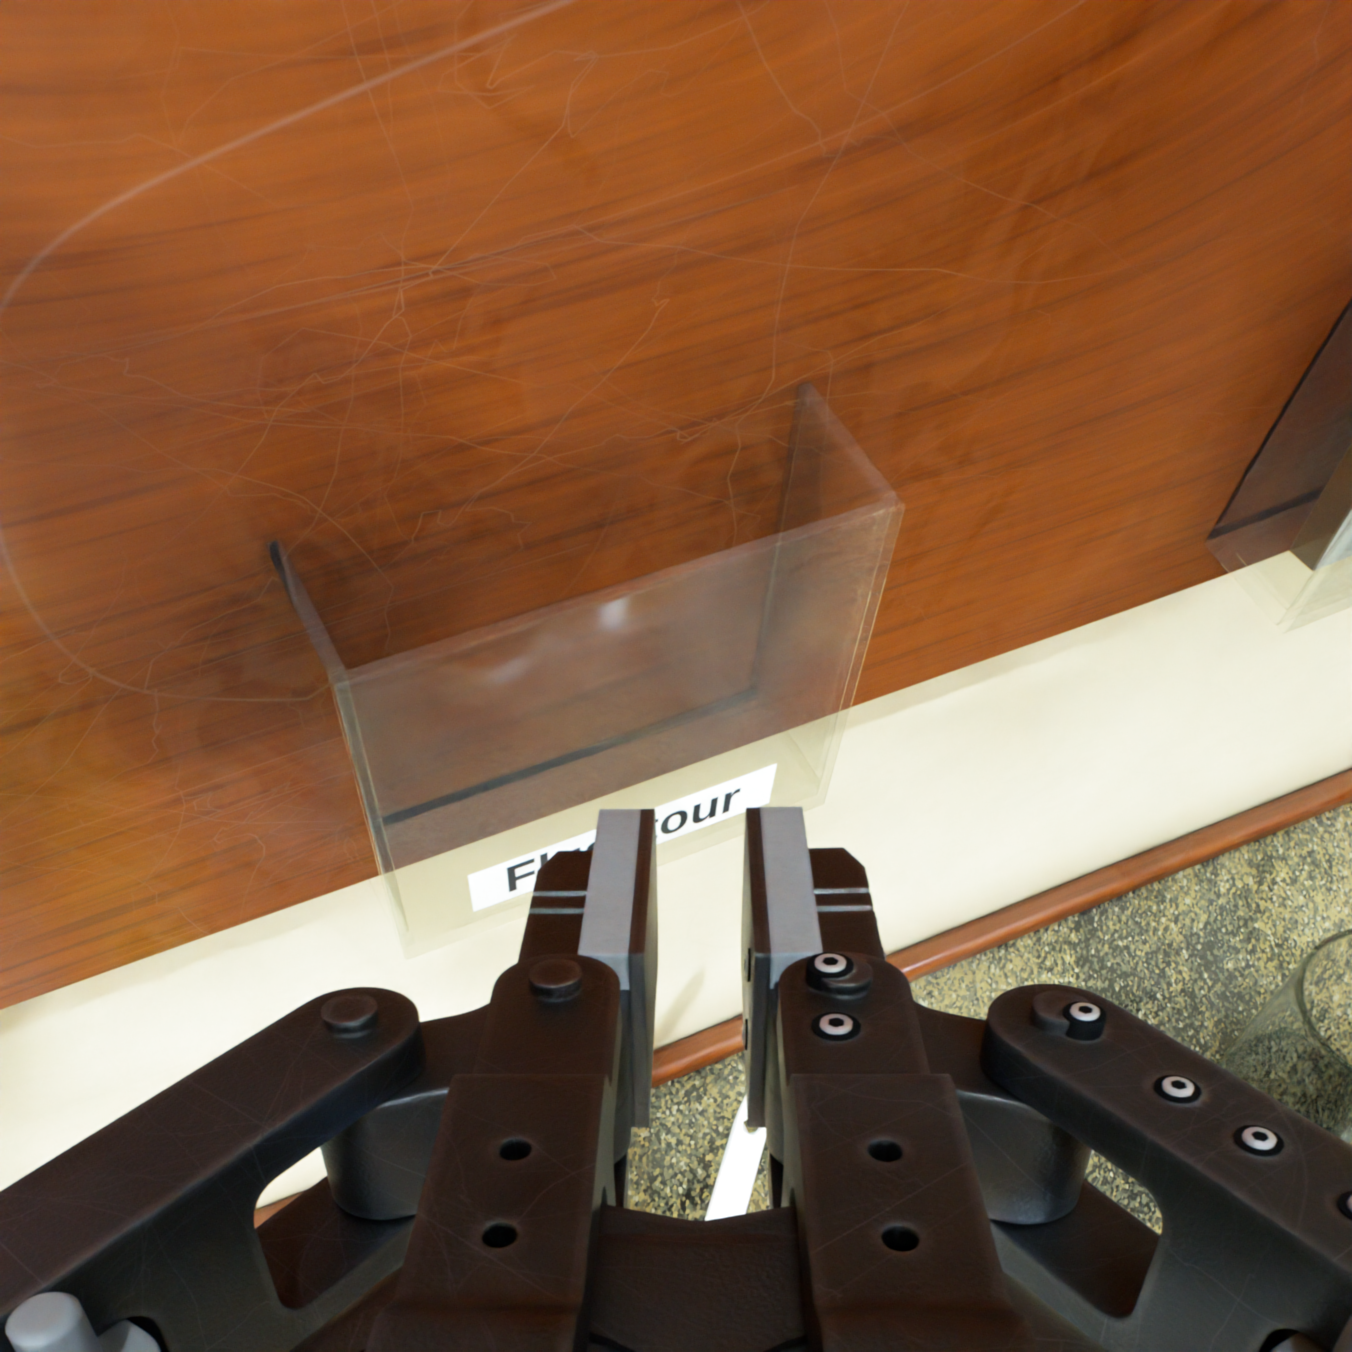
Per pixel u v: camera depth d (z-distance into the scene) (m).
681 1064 0.583
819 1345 0.072
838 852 0.143
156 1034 0.405
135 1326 0.092
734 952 0.537
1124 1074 0.100
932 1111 0.089
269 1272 0.104
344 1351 0.081
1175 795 0.600
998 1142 0.109
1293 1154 0.092
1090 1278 0.110
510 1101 0.092
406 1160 0.114
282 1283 0.112
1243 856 0.654
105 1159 0.096
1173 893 0.643
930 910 0.591
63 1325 0.083
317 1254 0.115
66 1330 0.083
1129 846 0.631
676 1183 0.569
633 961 0.120
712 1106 0.585
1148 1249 0.112
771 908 0.125
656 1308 0.083
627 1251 0.088
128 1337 0.092
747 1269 0.086
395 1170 0.114
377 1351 0.070
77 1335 0.084
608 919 0.125
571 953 0.127
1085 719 0.496
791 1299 0.084
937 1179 0.084
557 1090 0.093
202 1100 0.101
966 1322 0.071
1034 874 0.608
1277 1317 0.089
